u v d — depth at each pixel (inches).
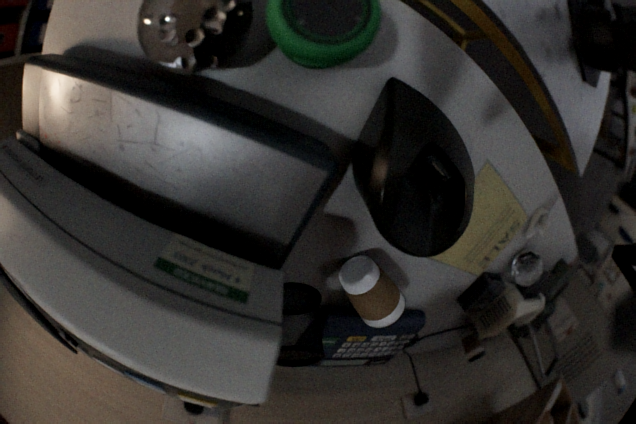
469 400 14.62
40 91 2.85
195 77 5.78
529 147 7.43
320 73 6.06
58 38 3.24
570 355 11.50
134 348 2.78
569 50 4.25
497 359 21.93
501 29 5.20
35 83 2.60
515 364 20.92
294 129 6.36
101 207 4.24
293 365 9.10
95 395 5.21
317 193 5.66
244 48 5.50
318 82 6.21
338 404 13.42
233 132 4.73
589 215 72.98
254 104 6.44
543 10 3.57
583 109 6.04
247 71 5.88
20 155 2.72
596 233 79.59
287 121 6.79
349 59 3.71
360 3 2.82
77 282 2.65
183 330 3.44
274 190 5.52
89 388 5.29
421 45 5.53
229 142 4.82
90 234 3.48
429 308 13.80
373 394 15.01
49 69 2.65
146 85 4.11
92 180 4.90
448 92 6.34
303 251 9.63
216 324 3.81
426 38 5.39
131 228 4.44
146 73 5.40
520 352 24.19
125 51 4.78
